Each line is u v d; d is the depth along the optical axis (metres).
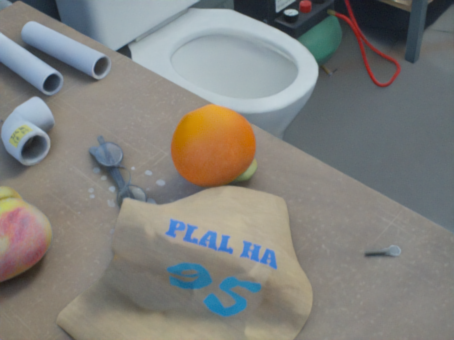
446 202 1.749
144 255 0.436
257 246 0.441
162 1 1.688
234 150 0.491
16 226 0.451
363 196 0.527
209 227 0.438
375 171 1.854
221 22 1.750
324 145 1.947
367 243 0.492
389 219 0.508
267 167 0.559
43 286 0.479
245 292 0.440
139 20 1.656
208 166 0.490
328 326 0.441
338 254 0.486
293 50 1.631
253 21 1.744
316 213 0.517
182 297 0.463
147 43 1.696
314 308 0.452
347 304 0.453
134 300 0.463
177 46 1.699
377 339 0.430
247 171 0.543
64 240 0.512
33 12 0.785
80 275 0.485
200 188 0.546
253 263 0.433
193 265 0.432
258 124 1.504
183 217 0.439
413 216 0.508
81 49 0.666
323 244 0.494
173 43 1.689
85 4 1.519
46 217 0.484
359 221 0.508
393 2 2.135
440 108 2.042
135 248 0.434
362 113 2.046
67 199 0.545
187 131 0.495
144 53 1.662
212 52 1.783
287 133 1.997
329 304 0.454
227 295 0.450
